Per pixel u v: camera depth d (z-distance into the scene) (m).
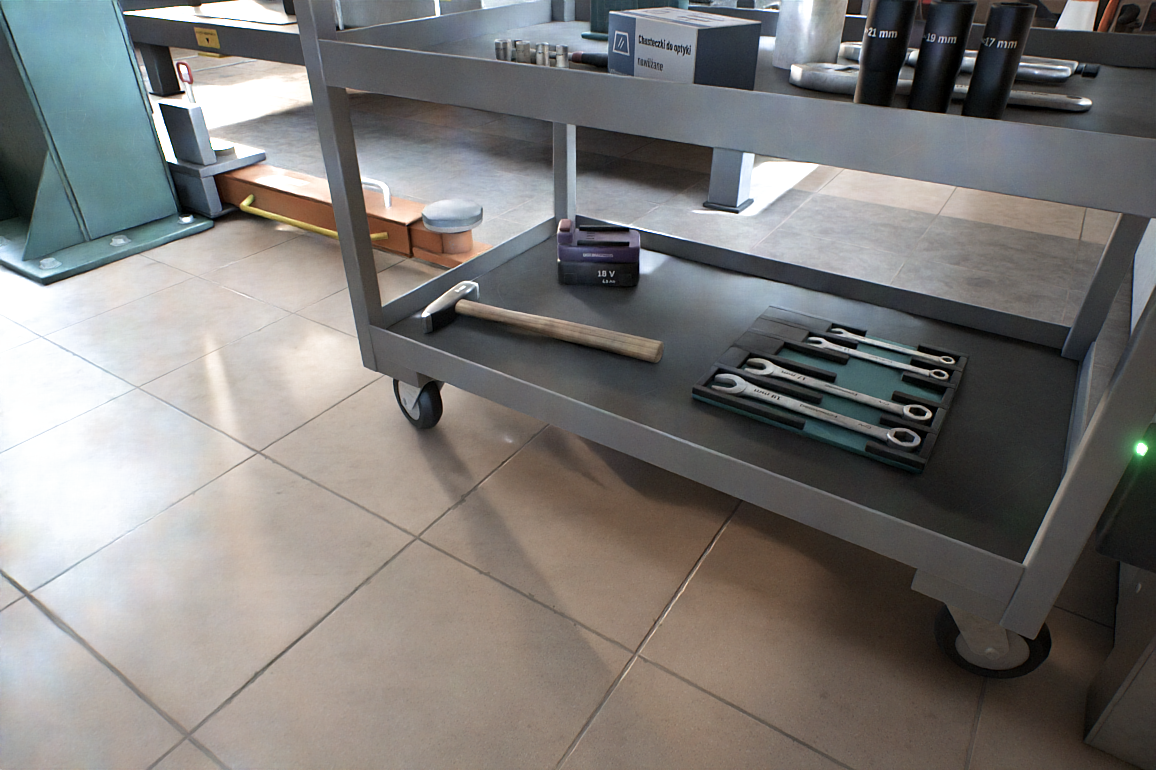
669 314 1.012
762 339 0.923
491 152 2.284
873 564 0.853
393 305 0.986
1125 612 0.717
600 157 2.235
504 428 1.077
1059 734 0.678
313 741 0.674
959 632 0.702
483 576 0.839
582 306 1.033
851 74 0.654
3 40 1.407
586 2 1.068
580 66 0.777
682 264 1.153
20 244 1.619
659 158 2.224
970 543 0.648
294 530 0.902
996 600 0.614
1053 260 1.579
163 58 2.920
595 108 0.605
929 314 1.004
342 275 1.526
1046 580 0.579
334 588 0.825
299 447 1.041
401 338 0.900
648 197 1.927
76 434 1.068
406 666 0.740
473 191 1.972
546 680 0.726
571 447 1.039
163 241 1.660
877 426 0.783
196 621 0.788
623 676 0.730
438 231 1.416
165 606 0.805
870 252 1.618
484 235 1.709
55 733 0.681
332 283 1.493
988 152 0.465
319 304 1.415
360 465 1.007
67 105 1.517
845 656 0.749
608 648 0.758
